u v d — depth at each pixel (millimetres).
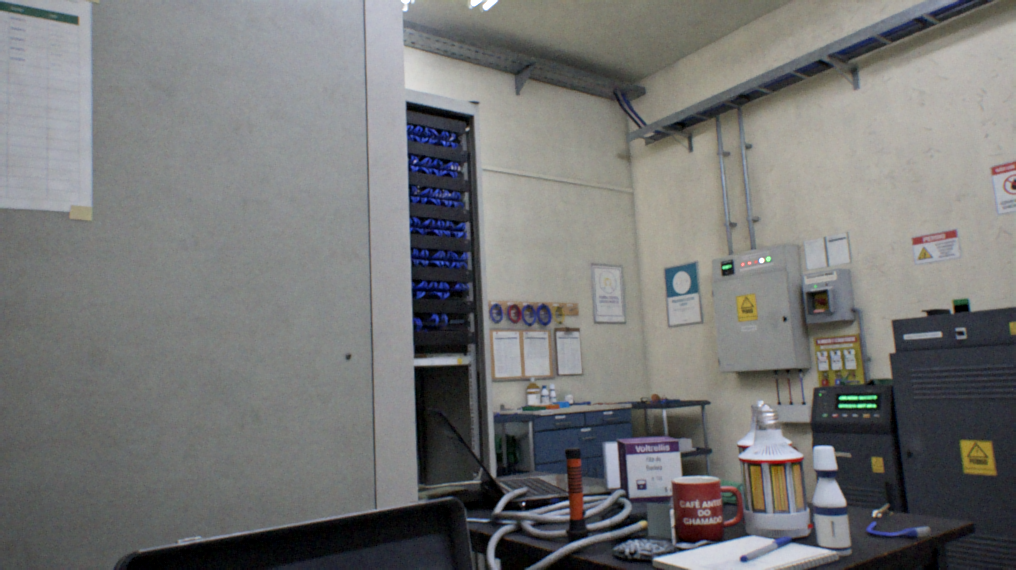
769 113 4609
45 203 857
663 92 5383
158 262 920
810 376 4299
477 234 2759
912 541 1058
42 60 877
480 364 2695
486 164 4809
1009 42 3496
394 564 956
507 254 4801
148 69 947
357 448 1039
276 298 1002
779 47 4567
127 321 890
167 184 940
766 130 4622
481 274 2703
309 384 1012
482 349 2698
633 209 5581
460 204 2787
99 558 837
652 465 1532
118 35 932
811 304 4161
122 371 879
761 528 1127
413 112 2646
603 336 5201
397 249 1126
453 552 1015
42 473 817
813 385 4281
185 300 933
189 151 963
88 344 862
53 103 877
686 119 4980
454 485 1921
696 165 5091
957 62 3689
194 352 930
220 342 950
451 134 2737
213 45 1002
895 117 3940
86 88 901
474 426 2679
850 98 4160
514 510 1493
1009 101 3486
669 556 1001
